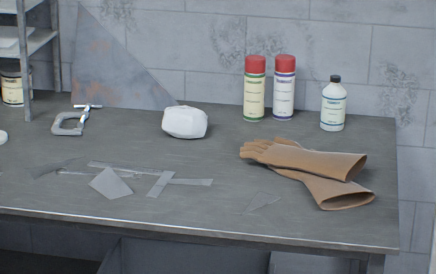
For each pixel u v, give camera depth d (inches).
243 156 89.43
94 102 106.57
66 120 101.91
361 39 101.69
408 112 104.27
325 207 81.35
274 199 83.24
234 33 104.40
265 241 76.95
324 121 99.75
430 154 105.94
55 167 89.30
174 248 105.83
